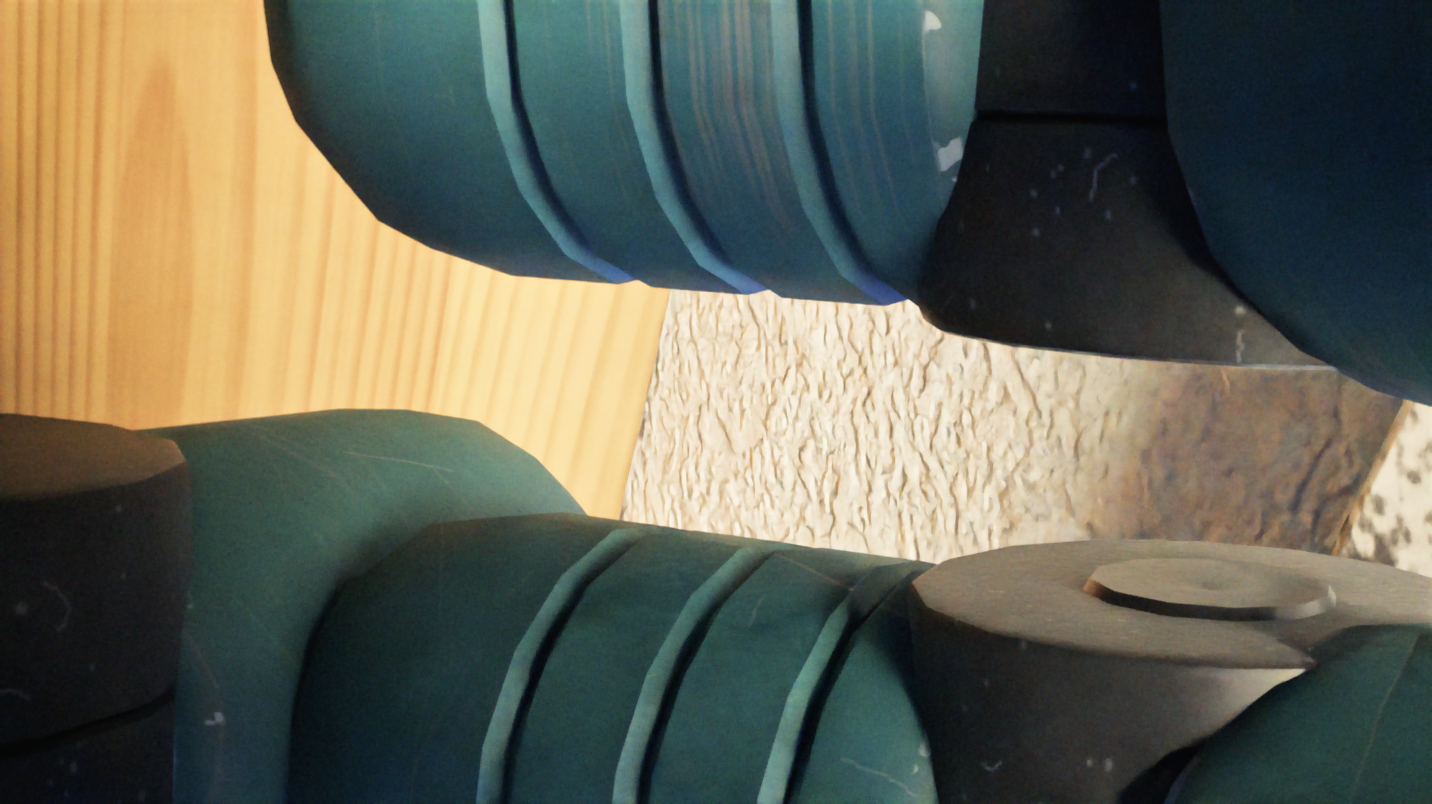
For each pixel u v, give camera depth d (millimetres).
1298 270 72
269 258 463
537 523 104
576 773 93
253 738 100
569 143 90
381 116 94
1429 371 73
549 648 97
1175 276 78
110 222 441
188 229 450
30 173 426
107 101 423
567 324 513
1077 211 79
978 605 88
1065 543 102
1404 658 79
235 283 464
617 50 87
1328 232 70
